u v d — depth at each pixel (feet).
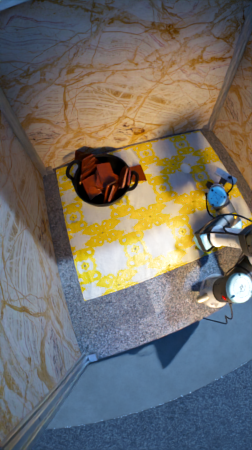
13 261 1.319
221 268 2.343
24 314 1.200
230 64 2.075
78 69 1.711
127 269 2.363
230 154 3.026
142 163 2.962
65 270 2.360
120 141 2.981
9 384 0.719
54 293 1.944
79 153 2.808
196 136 3.204
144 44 1.654
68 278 2.322
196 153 3.049
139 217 2.621
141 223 2.589
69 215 2.642
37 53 1.387
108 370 3.724
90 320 2.131
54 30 1.253
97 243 2.490
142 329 2.090
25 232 1.712
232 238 1.450
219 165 2.960
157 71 2.019
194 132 3.243
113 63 1.776
